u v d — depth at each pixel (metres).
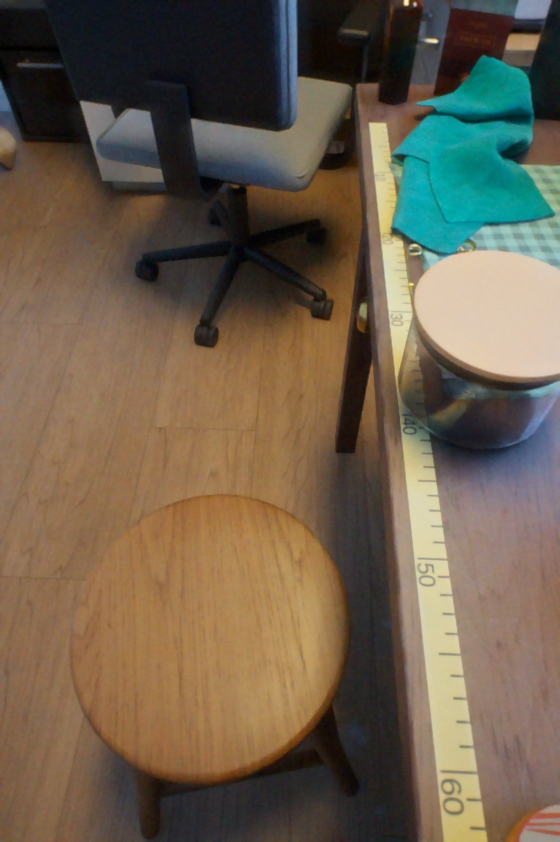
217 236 1.699
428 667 0.274
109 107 1.580
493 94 0.588
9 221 1.742
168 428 1.267
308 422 1.279
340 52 1.879
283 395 1.326
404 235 0.485
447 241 0.469
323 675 0.541
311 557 0.613
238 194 1.357
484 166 0.510
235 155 1.099
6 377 1.357
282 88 0.914
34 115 1.960
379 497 1.163
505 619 0.288
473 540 0.314
